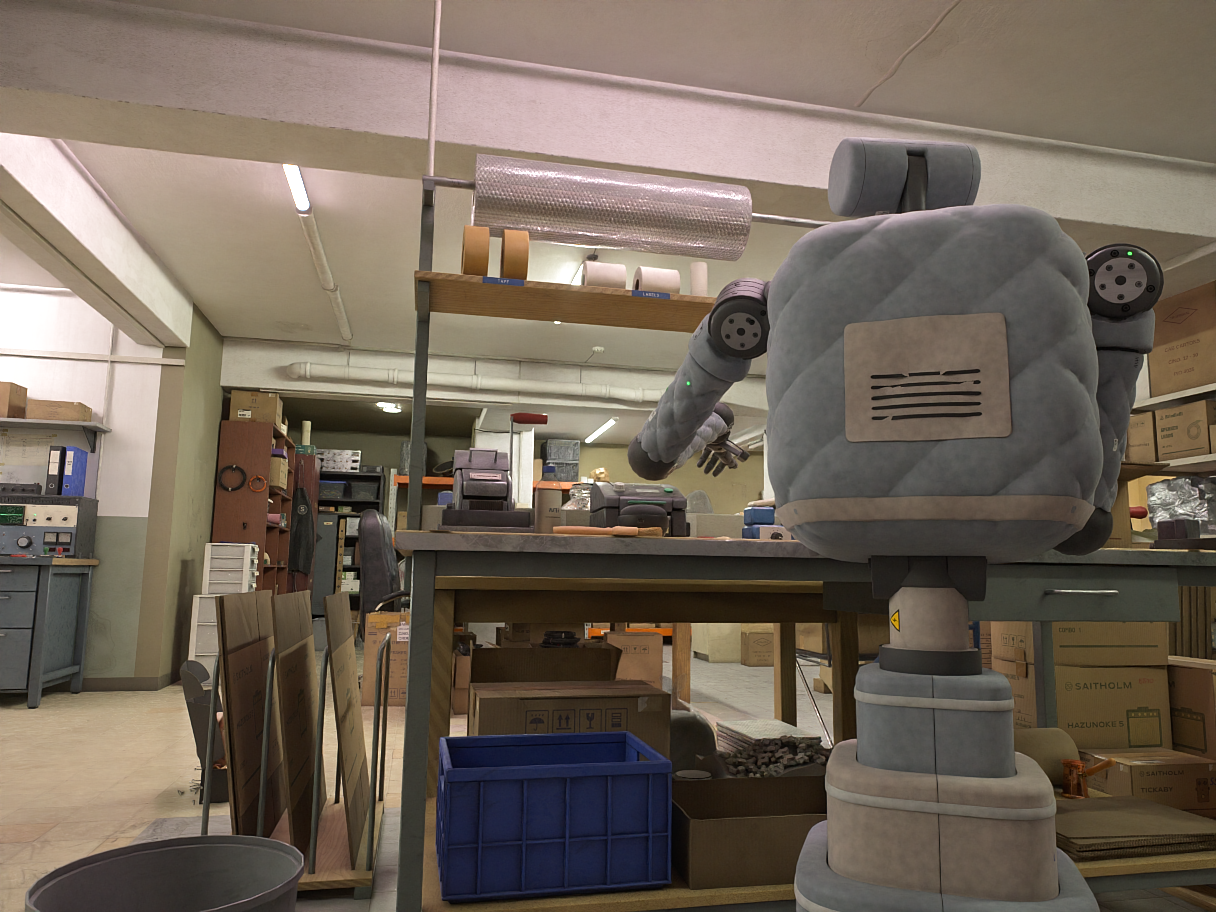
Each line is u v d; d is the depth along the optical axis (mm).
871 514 1027
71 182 3907
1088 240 3845
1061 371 983
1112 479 1139
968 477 987
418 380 2242
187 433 6059
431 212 2307
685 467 10702
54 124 2968
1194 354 4370
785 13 2863
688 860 1519
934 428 1002
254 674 2449
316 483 8701
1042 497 963
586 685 2076
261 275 5495
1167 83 3232
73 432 5708
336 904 2076
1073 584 1700
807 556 1564
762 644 7712
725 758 2082
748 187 3371
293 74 2957
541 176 3303
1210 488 4336
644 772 1512
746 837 1531
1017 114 3463
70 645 5412
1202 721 2679
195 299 6006
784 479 1080
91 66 2810
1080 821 1821
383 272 5406
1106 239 3831
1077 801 1986
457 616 2315
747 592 2511
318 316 6366
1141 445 4668
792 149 3364
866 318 1060
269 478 6992
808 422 1057
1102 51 3043
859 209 1274
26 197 3558
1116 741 2708
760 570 1580
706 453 1980
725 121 3313
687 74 3220
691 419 1405
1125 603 1721
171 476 5809
